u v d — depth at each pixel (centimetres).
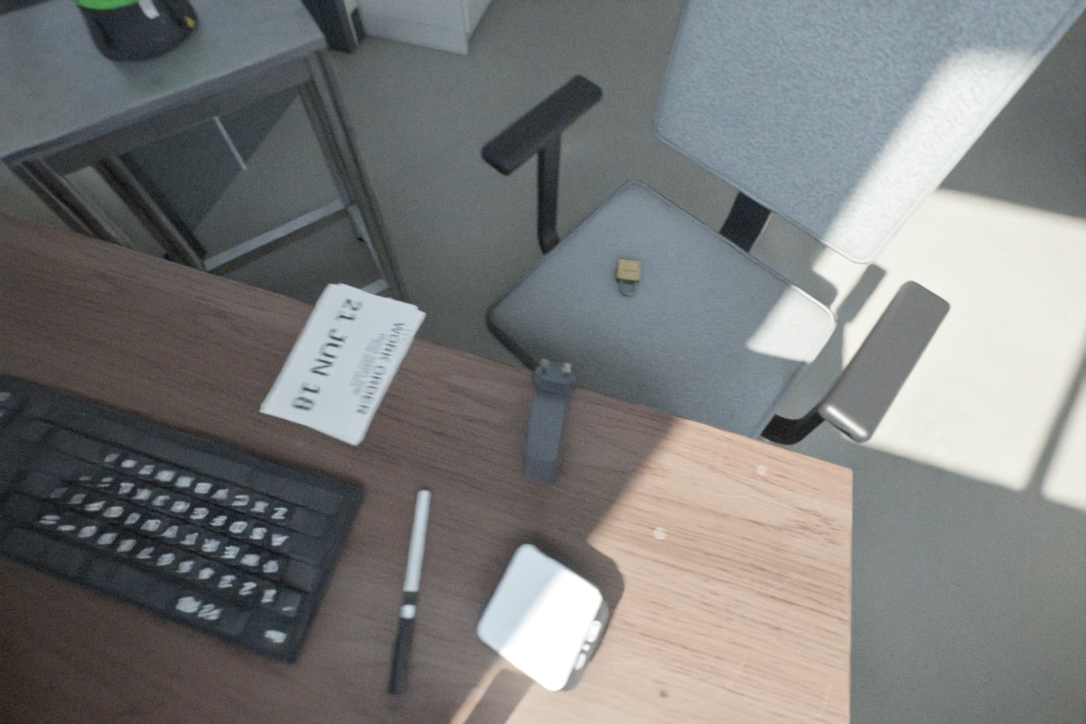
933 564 112.1
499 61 193.0
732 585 42.1
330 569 41.8
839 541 43.5
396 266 125.3
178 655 40.1
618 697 38.6
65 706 38.6
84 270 57.2
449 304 143.8
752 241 97.7
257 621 39.3
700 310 85.9
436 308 143.3
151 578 40.4
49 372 51.4
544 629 38.2
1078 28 199.3
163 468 45.0
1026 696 101.1
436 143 173.2
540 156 83.2
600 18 204.9
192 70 76.6
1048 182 162.9
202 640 40.6
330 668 39.6
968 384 131.5
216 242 154.6
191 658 40.0
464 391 50.1
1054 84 184.4
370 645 40.3
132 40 75.8
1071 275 146.6
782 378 80.9
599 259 91.4
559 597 39.1
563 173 166.4
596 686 38.9
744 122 78.7
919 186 67.2
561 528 44.2
